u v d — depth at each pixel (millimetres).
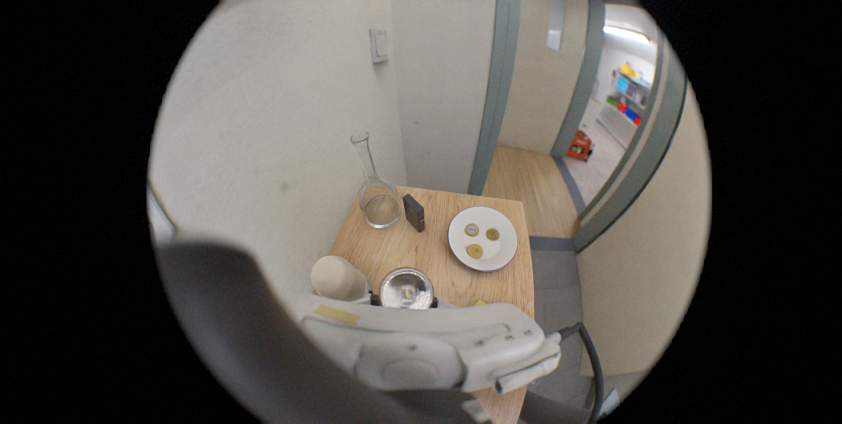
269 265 136
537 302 801
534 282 891
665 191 246
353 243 258
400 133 578
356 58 241
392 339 66
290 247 175
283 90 127
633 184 500
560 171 1617
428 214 297
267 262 133
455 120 513
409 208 247
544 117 1496
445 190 758
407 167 697
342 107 249
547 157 1783
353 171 325
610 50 1754
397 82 447
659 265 211
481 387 57
